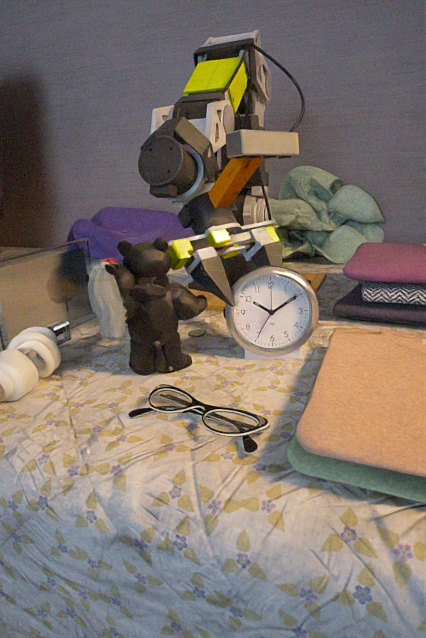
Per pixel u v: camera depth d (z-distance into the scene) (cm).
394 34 98.7
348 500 35.3
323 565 32.7
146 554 38.4
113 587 42.0
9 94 139.7
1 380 49.9
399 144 104.6
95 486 40.5
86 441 44.4
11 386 50.8
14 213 153.0
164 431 45.2
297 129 111.9
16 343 55.9
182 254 55.4
